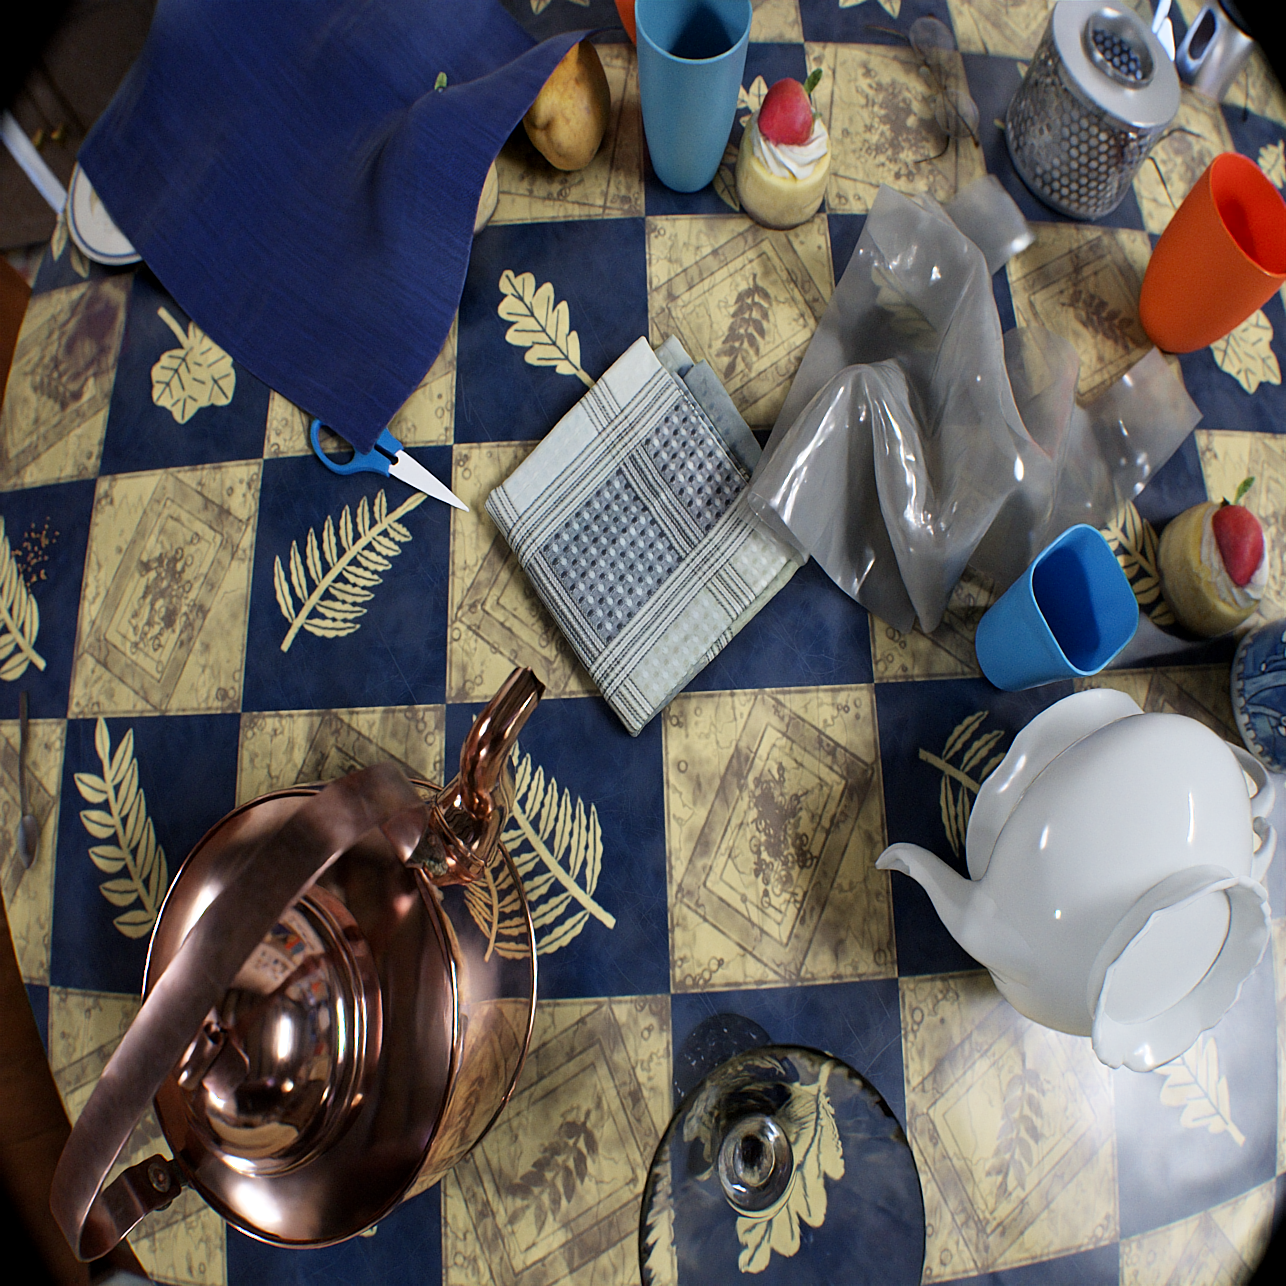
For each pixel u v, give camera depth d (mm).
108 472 506
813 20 592
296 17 563
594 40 585
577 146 513
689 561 477
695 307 532
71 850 451
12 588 488
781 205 523
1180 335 493
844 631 483
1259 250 452
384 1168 296
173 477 505
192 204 529
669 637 463
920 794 462
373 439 500
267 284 535
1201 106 588
